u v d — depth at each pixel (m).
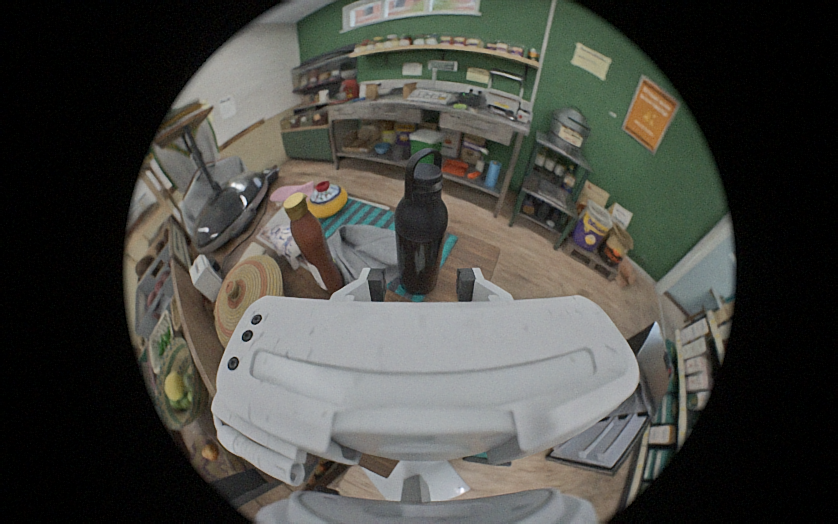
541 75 0.917
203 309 0.307
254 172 0.500
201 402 0.163
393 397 0.058
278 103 1.557
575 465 0.450
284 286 0.396
